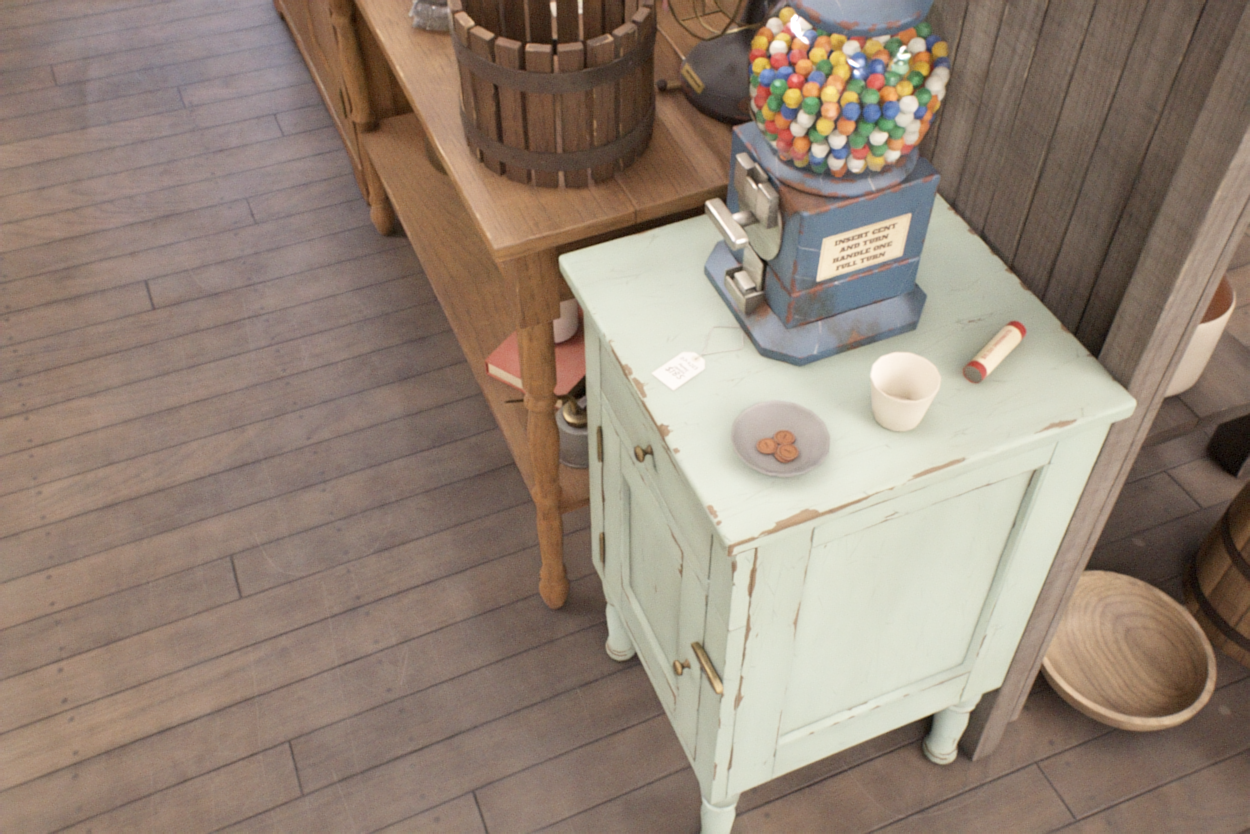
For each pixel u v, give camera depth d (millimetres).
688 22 1584
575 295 1307
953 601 1397
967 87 1362
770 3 1407
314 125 2716
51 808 1711
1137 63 1126
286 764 1744
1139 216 1176
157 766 1746
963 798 1712
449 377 2225
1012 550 1348
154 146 2660
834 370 1213
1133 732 1779
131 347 2273
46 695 1819
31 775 1741
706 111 1450
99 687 1826
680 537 1279
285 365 2245
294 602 1915
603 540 1606
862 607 1321
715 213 1175
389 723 1782
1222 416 1892
